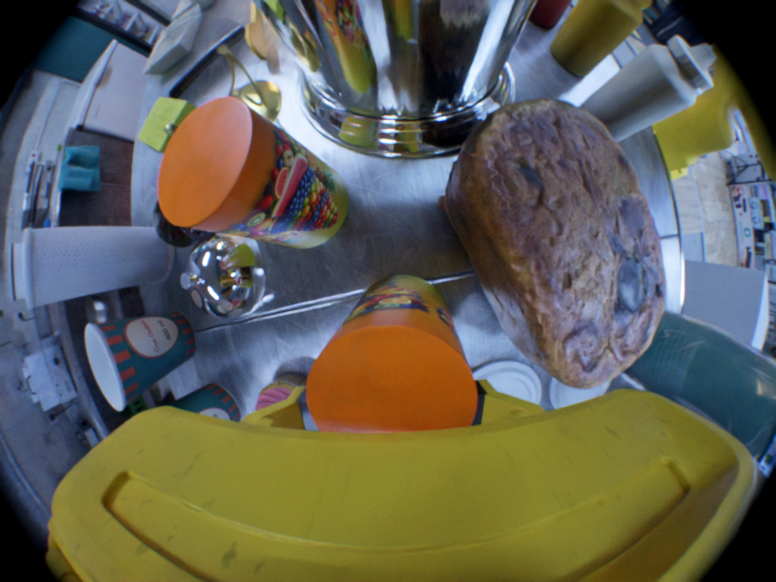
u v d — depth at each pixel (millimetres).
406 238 194
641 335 87
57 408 443
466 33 60
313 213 146
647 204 76
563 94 141
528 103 83
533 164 88
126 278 165
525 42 130
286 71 172
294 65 170
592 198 85
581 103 139
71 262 91
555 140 84
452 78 99
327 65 95
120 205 793
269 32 158
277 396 188
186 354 225
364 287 205
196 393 215
